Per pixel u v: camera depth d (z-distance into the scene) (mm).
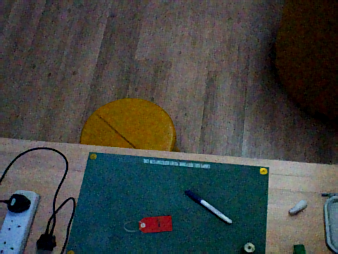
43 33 2276
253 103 1970
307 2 1431
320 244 963
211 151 1887
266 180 1037
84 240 1018
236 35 2146
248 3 2228
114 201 1052
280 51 1886
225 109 1971
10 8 2378
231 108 1970
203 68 2080
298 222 989
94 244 1011
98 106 2046
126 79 2097
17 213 1031
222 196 1031
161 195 1047
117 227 1023
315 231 976
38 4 2371
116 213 1039
